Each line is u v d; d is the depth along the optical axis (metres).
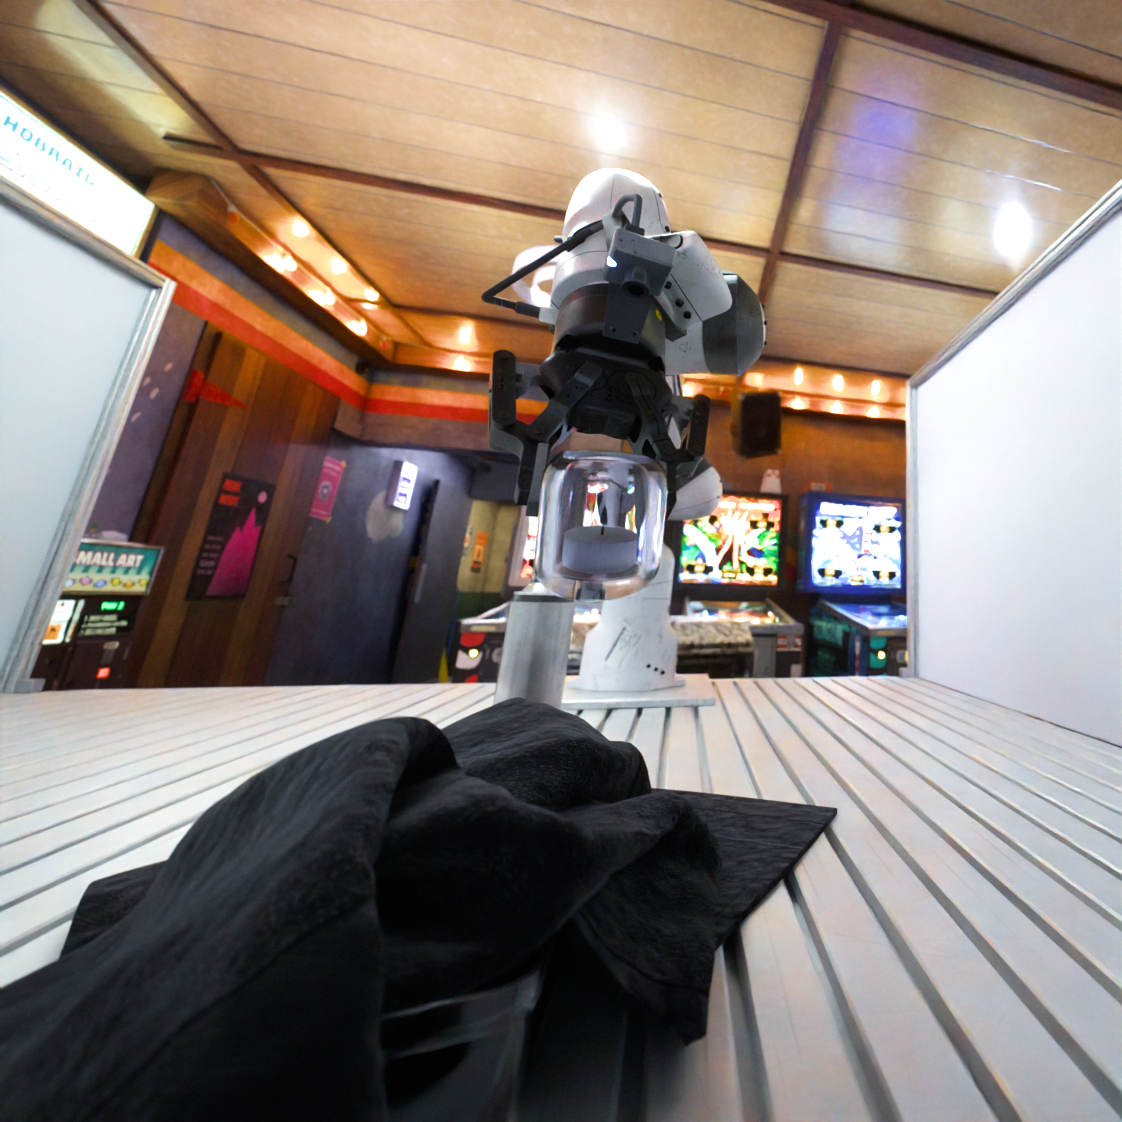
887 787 0.522
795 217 2.602
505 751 0.287
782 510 4.080
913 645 1.232
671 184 2.411
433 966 0.160
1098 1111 0.184
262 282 2.971
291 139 2.214
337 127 2.151
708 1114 0.180
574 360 0.370
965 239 2.733
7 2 1.713
